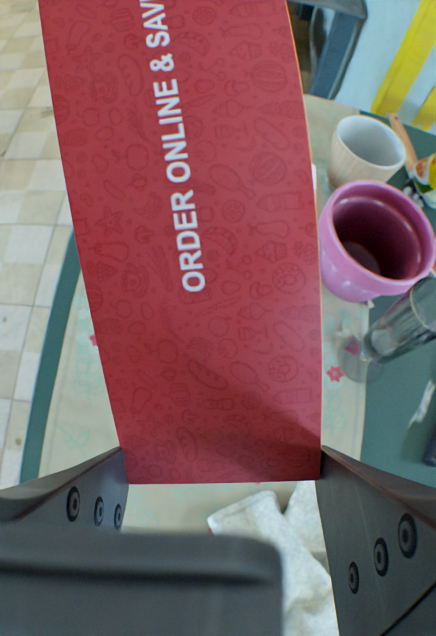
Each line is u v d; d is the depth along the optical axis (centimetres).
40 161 147.0
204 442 14.1
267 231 10.6
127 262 11.5
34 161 147.1
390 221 50.4
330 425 55.6
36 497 8.5
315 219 10.2
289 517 52.4
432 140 61.5
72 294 57.4
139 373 13.2
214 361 12.6
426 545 6.7
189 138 9.6
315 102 61.5
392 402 56.1
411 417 55.9
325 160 60.2
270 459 14.1
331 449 13.7
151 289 11.8
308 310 11.5
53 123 149.4
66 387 56.0
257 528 53.1
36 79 153.0
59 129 9.7
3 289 141.0
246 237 10.7
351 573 10.7
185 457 14.5
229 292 11.6
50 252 142.5
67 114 9.5
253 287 11.4
